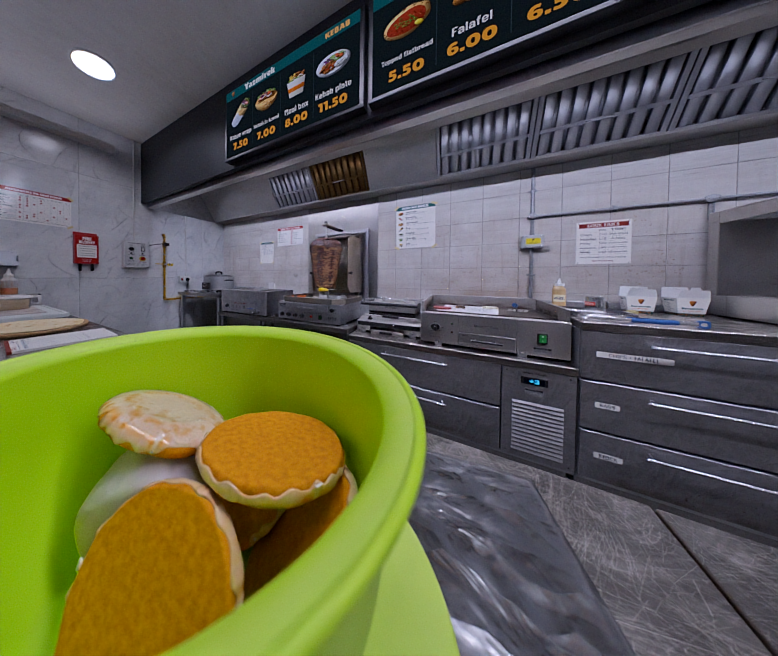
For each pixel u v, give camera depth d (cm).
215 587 9.2
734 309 105.8
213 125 179.9
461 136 155.2
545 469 111.3
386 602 12.8
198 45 141.4
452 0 89.9
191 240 296.1
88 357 17.9
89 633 9.7
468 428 122.0
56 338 66.6
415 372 135.6
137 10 122.8
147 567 10.3
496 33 82.9
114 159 229.2
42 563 13.2
